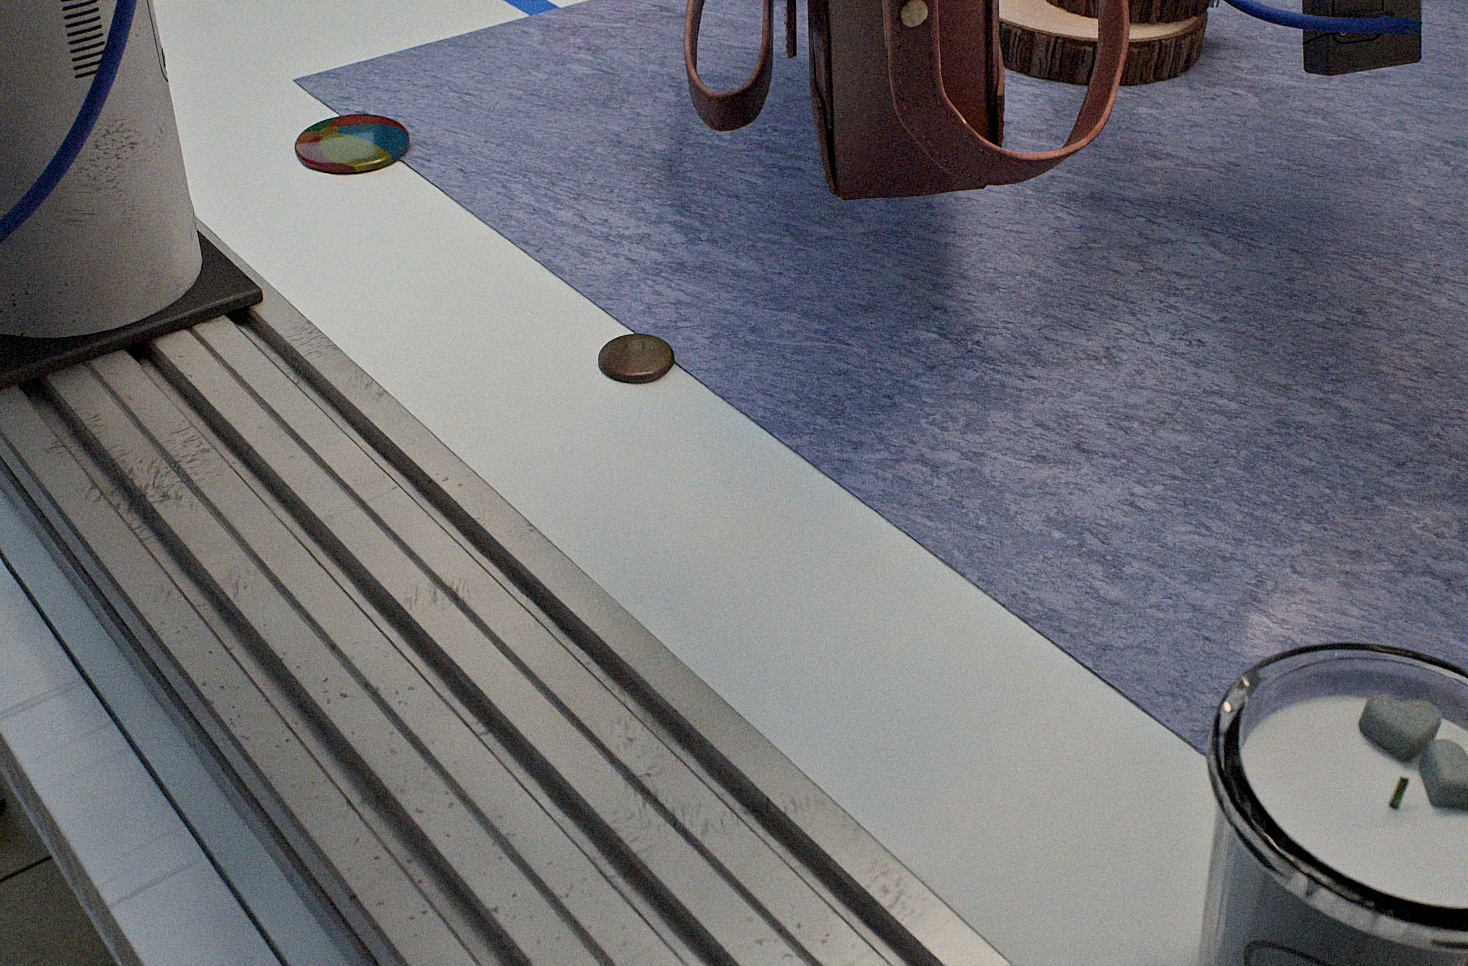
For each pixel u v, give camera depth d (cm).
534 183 80.0
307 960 44.8
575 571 51.6
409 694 47.2
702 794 44.6
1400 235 78.3
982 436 64.5
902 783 50.4
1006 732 52.2
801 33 95.4
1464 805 39.3
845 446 63.8
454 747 45.6
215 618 50.5
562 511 60.4
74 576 55.3
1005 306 72.2
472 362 67.9
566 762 45.3
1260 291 73.9
